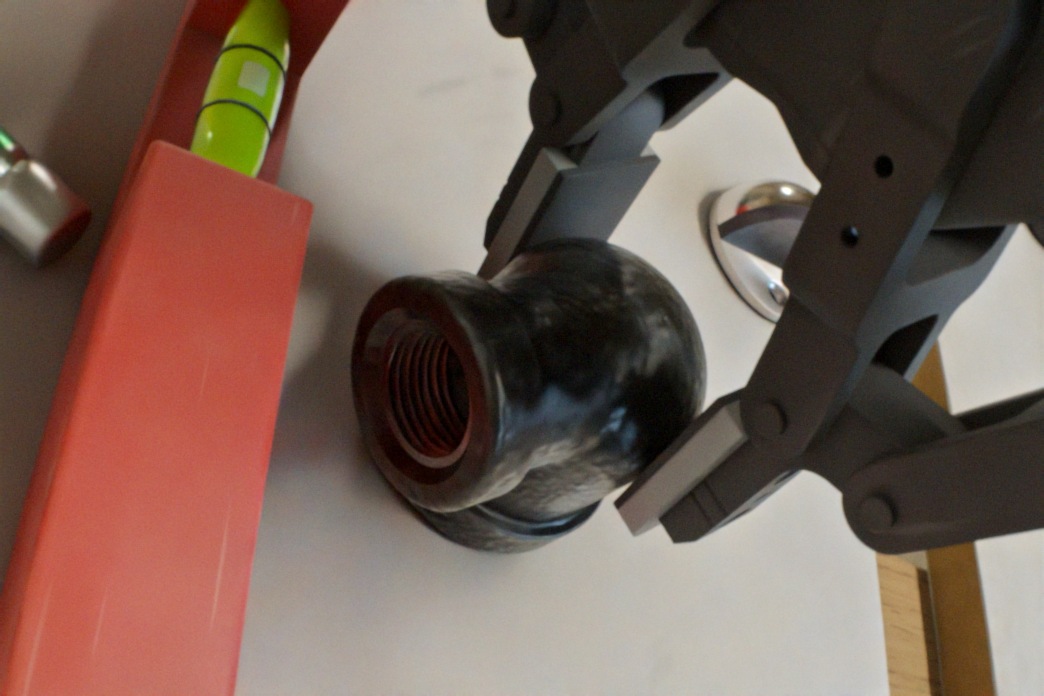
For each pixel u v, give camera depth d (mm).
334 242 182
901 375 126
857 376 113
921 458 106
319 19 144
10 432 133
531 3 133
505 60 237
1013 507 97
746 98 308
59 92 158
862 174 95
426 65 218
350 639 154
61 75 159
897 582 289
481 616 170
